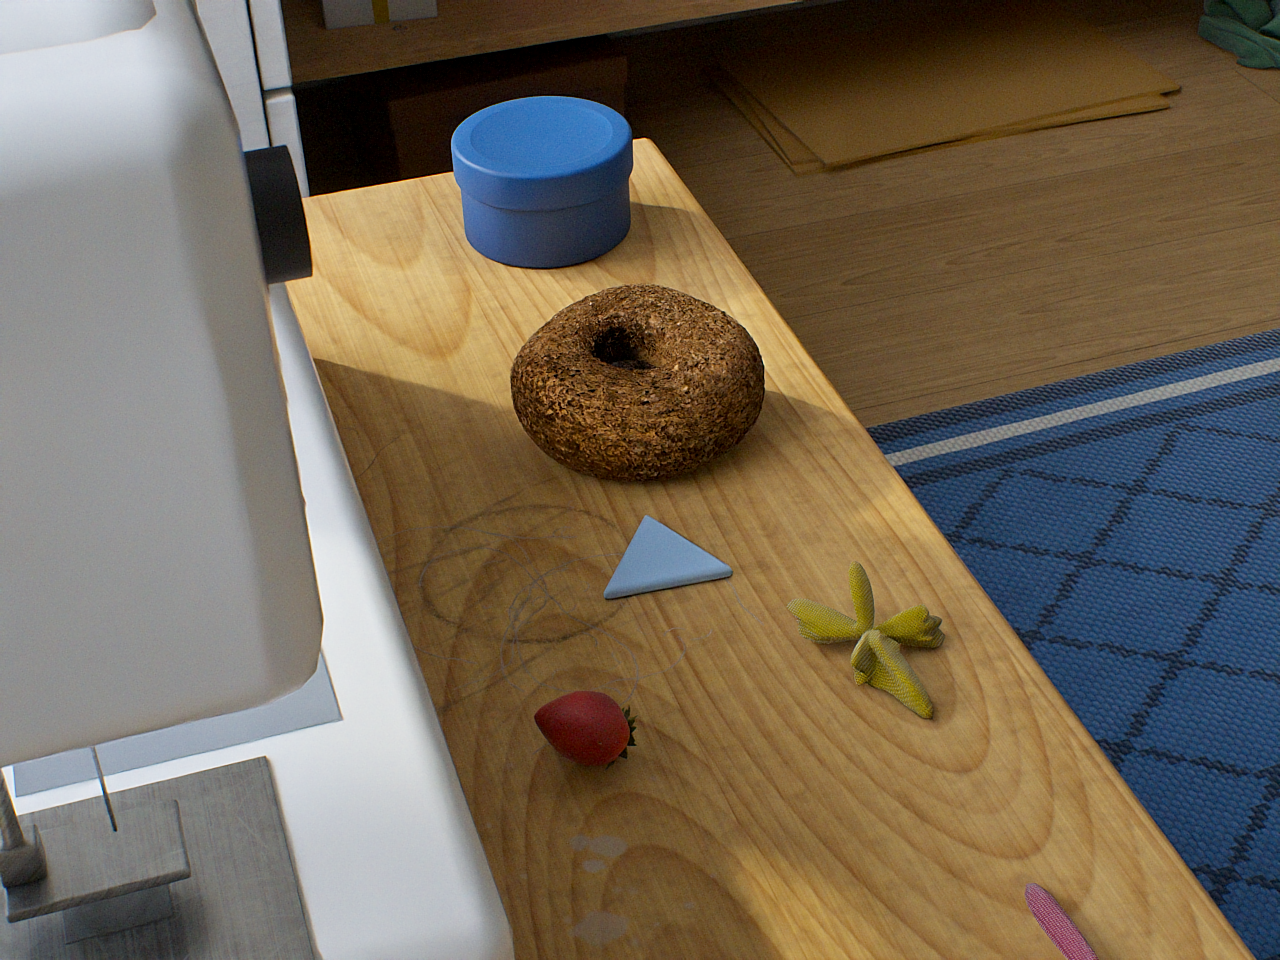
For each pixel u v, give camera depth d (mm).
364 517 568
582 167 796
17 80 307
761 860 551
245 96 1057
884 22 2825
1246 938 1452
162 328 324
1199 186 2399
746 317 784
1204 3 2697
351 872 452
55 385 324
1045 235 2314
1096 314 2169
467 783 579
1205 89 2616
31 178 303
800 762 581
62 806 470
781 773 578
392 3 2270
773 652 621
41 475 332
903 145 2468
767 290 2233
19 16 319
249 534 353
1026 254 2280
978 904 535
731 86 2654
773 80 2633
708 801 570
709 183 2446
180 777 477
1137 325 2148
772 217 2370
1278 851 1520
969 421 2001
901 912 534
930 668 613
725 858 552
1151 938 524
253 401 340
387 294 808
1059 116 2535
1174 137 2506
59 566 344
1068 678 1686
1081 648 1717
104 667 359
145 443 335
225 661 367
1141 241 2296
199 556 352
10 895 428
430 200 872
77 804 471
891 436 1984
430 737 489
